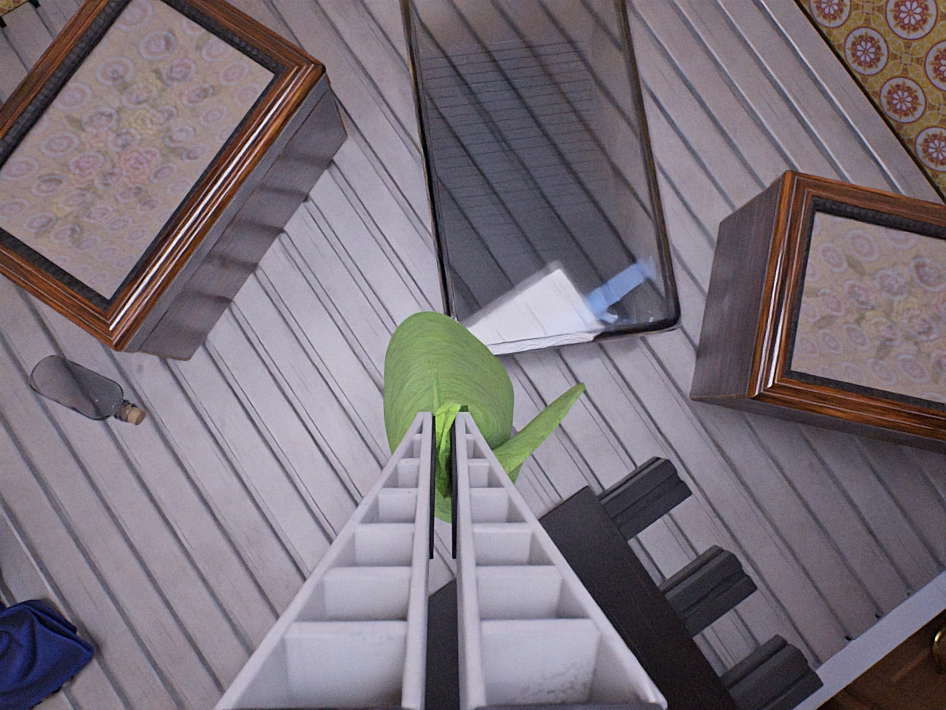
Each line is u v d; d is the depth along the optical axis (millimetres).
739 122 640
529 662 96
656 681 540
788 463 609
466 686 85
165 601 580
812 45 651
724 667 595
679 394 622
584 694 99
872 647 598
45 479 593
